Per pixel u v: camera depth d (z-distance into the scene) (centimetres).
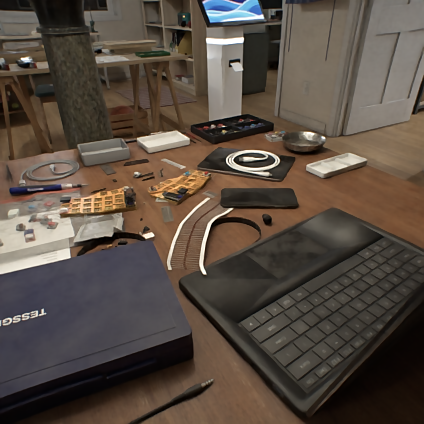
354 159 80.5
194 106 411.8
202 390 33.9
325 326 38.7
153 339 34.2
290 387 32.7
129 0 519.1
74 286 40.9
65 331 35.3
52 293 40.0
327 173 72.8
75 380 32.0
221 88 238.3
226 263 48.3
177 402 32.9
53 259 51.9
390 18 268.1
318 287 43.9
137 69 279.1
